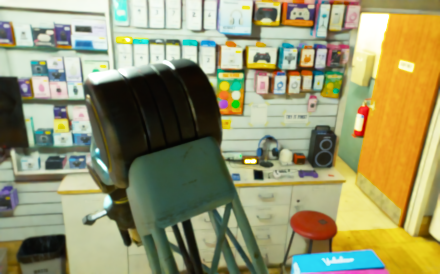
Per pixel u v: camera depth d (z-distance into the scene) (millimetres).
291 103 2894
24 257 2606
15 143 2437
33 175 2755
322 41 2753
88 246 2641
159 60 2538
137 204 325
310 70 2821
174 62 366
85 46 2356
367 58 4379
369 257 1104
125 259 2734
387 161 3898
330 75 2775
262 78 2631
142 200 317
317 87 2793
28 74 2505
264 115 2891
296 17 2518
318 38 2740
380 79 3996
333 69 2850
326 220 2628
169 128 331
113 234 2640
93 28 2328
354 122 4878
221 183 340
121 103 317
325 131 2919
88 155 2647
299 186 2762
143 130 321
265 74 2639
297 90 2730
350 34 2776
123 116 314
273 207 2792
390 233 3645
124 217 857
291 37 2702
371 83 4467
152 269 373
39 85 2403
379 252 3362
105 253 2686
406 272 3142
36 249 2842
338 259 1087
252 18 2534
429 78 3283
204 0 2509
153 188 317
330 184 2803
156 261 374
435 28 3212
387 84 3875
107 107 312
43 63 2360
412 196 3600
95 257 2684
